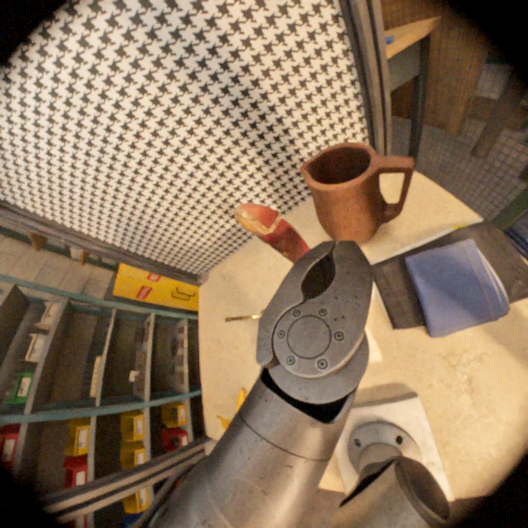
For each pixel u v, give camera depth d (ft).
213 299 1.742
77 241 0.901
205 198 1.091
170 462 0.653
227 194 1.107
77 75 0.262
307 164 0.652
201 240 1.477
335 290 0.264
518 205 0.500
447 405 0.319
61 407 1.385
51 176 0.532
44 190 0.566
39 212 0.650
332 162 0.652
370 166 0.437
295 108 0.657
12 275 1.569
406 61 0.534
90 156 0.570
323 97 0.605
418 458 0.259
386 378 0.535
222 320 1.502
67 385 1.756
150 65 0.356
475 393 0.266
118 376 2.730
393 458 0.233
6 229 1.535
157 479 0.522
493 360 0.262
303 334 0.234
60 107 0.318
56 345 1.652
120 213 0.966
